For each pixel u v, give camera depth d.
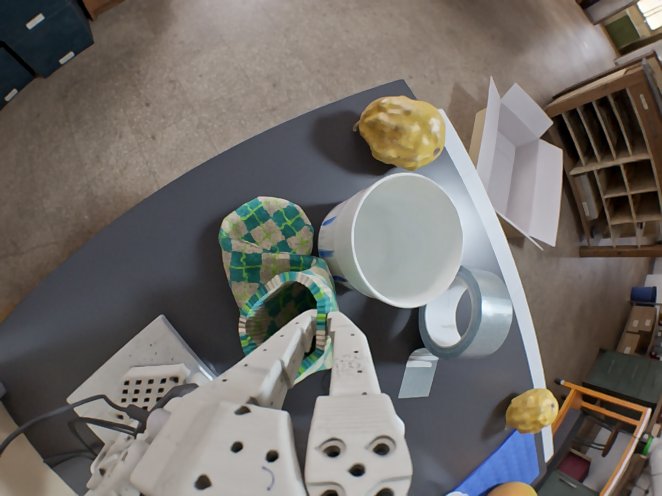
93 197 0.746
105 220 0.763
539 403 0.256
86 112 0.720
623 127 0.898
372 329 0.243
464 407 0.278
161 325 0.180
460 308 0.273
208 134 0.879
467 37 1.291
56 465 0.134
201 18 0.850
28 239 0.643
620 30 2.902
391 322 0.248
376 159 0.247
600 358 1.709
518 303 0.309
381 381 0.245
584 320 1.621
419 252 0.208
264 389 0.077
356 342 0.095
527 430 0.253
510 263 0.304
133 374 0.157
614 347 1.968
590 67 2.099
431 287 0.170
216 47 0.877
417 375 0.256
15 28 0.309
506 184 1.293
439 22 1.227
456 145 0.281
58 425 0.146
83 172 0.729
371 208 0.228
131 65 0.770
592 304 1.673
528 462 0.332
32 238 0.651
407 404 0.254
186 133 0.855
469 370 0.279
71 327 0.163
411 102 0.192
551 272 1.428
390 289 0.200
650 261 2.652
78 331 0.165
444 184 0.270
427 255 0.198
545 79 1.564
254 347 0.130
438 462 0.269
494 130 1.012
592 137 1.130
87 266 0.171
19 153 0.610
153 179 0.821
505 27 1.456
